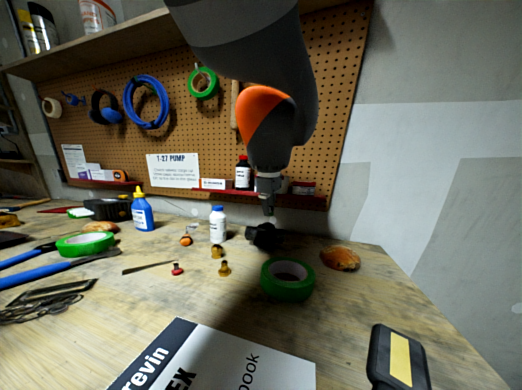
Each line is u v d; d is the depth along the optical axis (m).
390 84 0.453
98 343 0.217
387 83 0.454
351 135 0.516
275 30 0.165
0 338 0.218
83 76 0.767
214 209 0.509
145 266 0.393
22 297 0.283
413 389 0.166
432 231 0.520
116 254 0.434
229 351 0.209
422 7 0.395
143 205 0.585
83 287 0.317
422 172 0.486
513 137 0.408
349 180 0.555
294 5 0.162
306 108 0.257
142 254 0.449
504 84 0.389
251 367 0.193
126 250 0.468
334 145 0.519
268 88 0.290
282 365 0.196
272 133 0.305
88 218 0.747
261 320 0.261
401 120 0.467
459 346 0.233
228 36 0.161
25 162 1.103
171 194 0.805
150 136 0.743
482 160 0.438
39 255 0.423
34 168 1.160
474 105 0.414
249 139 0.334
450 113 0.432
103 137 0.842
